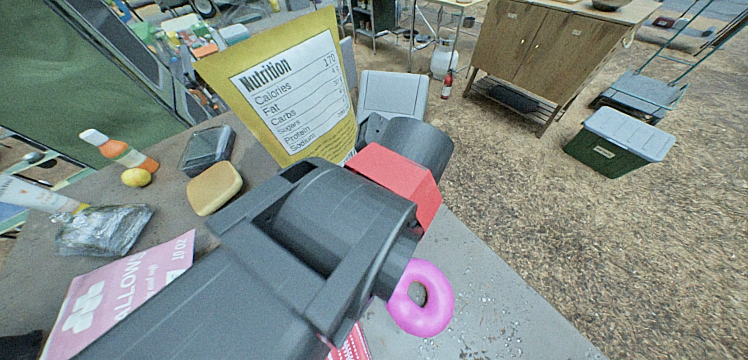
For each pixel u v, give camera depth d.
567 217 1.299
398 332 0.273
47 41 0.390
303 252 0.073
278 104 0.238
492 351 0.253
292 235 0.075
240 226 0.066
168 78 0.747
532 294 0.286
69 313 0.255
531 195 1.414
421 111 0.931
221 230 0.063
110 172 0.502
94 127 0.513
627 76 1.900
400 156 0.132
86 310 0.250
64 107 0.456
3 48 0.362
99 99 0.487
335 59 0.276
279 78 0.227
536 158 1.603
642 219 1.249
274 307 0.053
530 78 1.440
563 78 1.278
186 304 0.051
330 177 0.087
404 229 0.086
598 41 1.058
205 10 4.870
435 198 0.128
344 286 0.054
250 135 0.544
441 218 0.367
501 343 0.256
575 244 1.196
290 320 0.051
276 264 0.057
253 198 0.074
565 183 1.449
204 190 0.395
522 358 0.246
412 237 0.082
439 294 0.265
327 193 0.079
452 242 0.340
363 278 0.060
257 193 0.076
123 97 0.516
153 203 0.432
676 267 1.072
